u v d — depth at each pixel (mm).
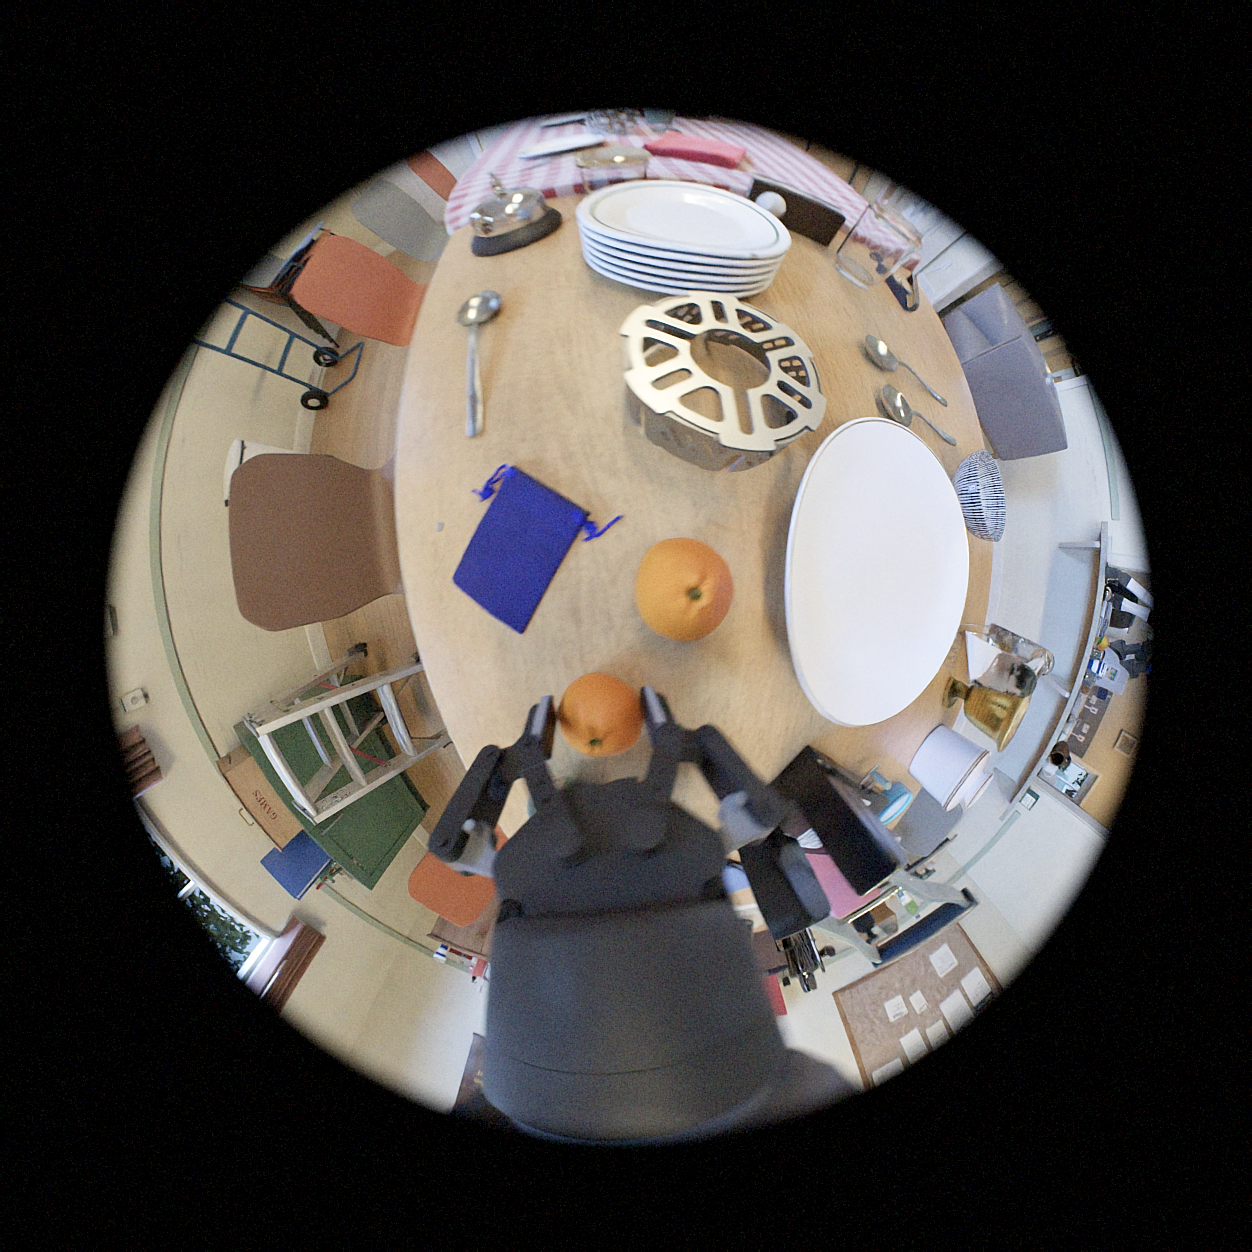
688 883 51
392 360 557
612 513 150
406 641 952
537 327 108
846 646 161
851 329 87
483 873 56
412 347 102
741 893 297
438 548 156
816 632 154
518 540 153
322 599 286
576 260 81
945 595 139
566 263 82
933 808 363
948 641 140
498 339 110
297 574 233
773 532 150
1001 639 109
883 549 140
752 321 82
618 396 128
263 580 167
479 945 667
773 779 206
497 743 199
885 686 165
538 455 140
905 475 118
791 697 181
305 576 250
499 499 146
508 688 183
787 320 96
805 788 164
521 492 142
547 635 172
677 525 151
